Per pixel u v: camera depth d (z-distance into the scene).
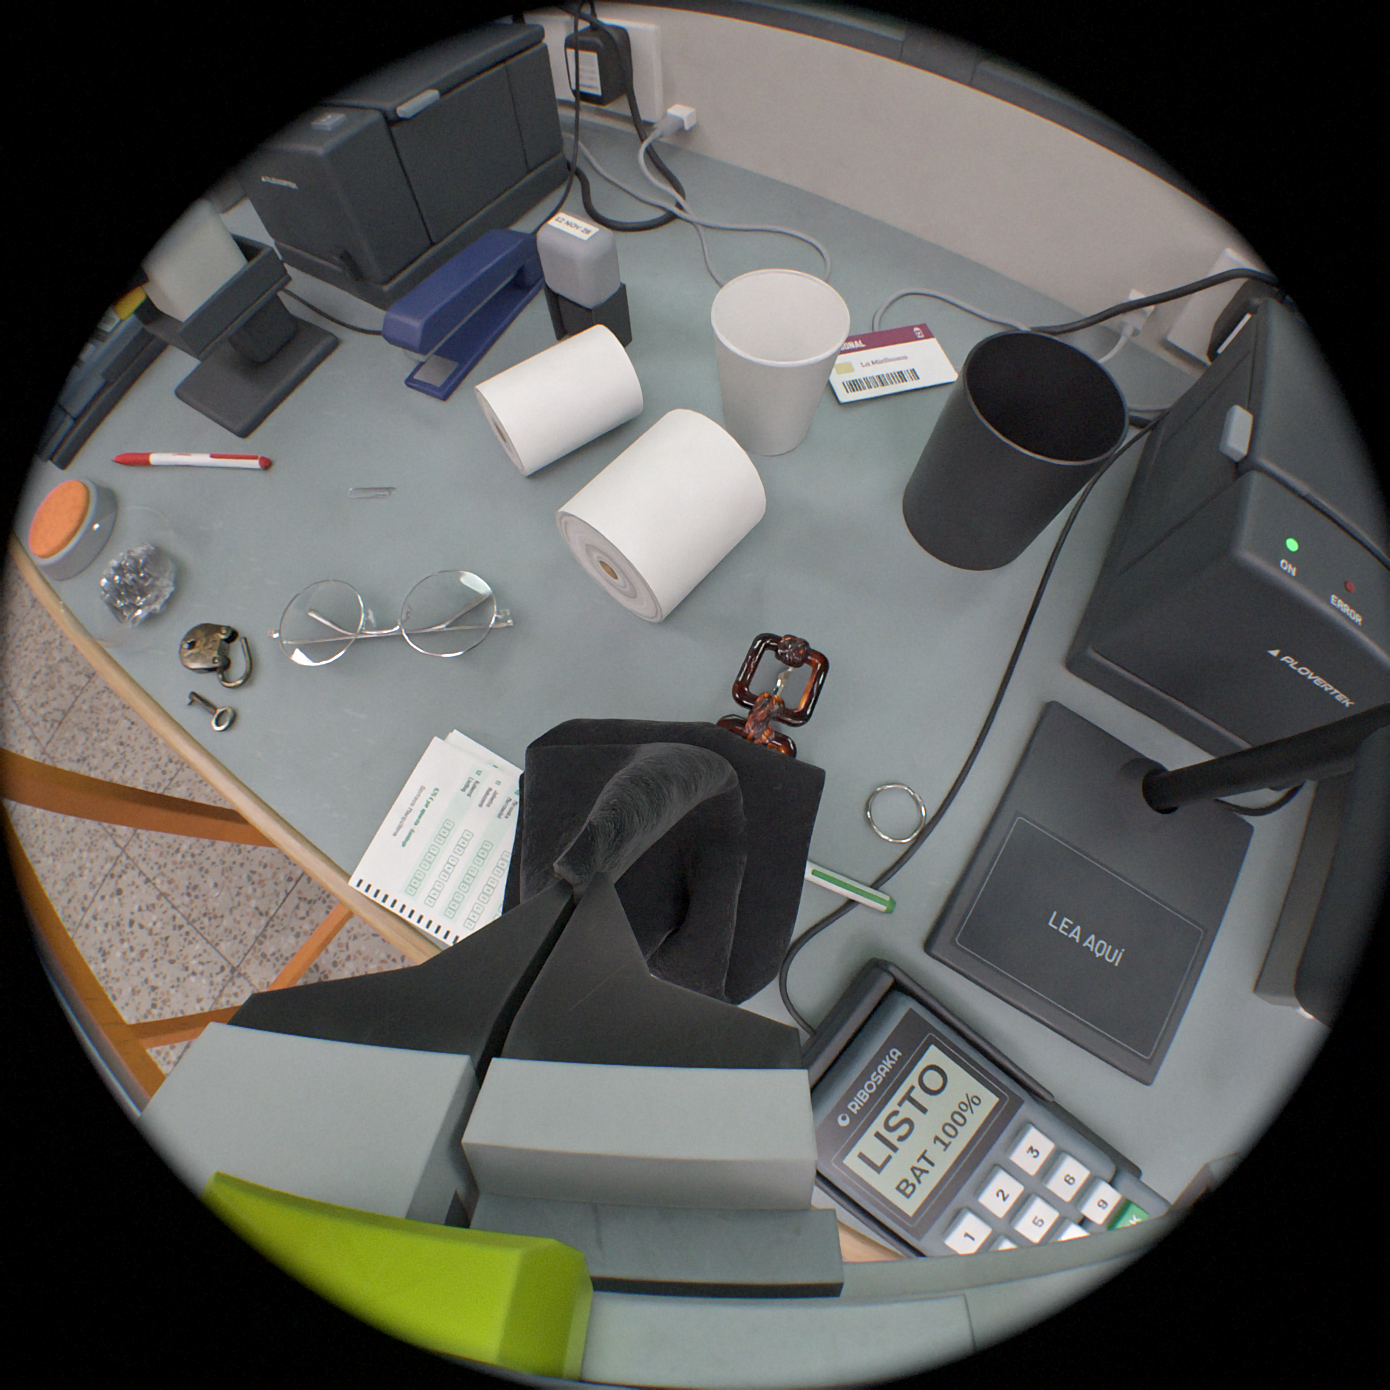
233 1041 0.069
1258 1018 0.274
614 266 0.340
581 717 0.324
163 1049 1.047
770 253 0.429
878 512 0.361
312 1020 0.076
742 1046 0.074
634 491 0.279
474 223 0.408
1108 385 0.272
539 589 0.346
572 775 0.294
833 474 0.369
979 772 0.315
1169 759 0.316
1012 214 0.386
